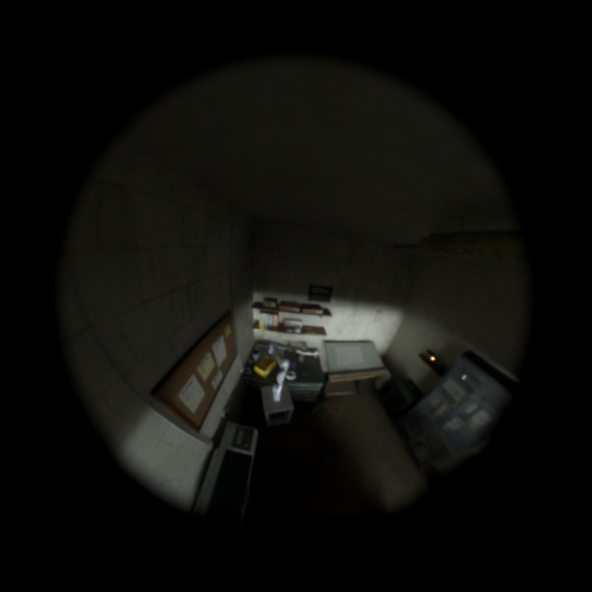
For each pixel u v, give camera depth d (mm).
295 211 1168
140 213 245
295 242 1949
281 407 1264
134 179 158
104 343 143
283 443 1162
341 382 2466
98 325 131
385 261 1988
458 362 690
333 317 2337
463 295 938
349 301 2236
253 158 376
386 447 875
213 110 106
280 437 1259
